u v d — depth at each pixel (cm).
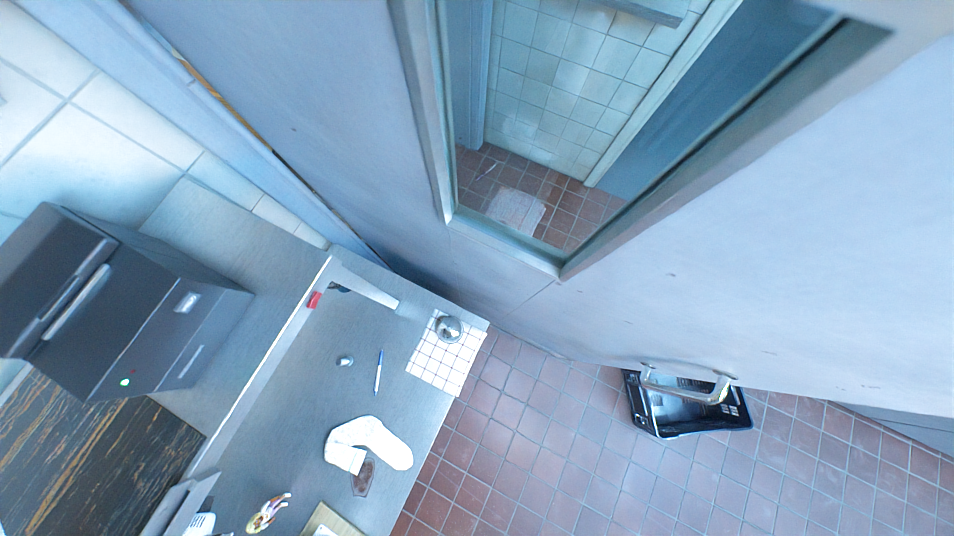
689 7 98.1
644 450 155.9
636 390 153.3
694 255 27.0
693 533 145.1
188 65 107.4
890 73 11.2
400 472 77.3
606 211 195.1
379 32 21.2
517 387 165.8
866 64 11.0
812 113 13.2
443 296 162.3
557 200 197.9
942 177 13.2
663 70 118.5
